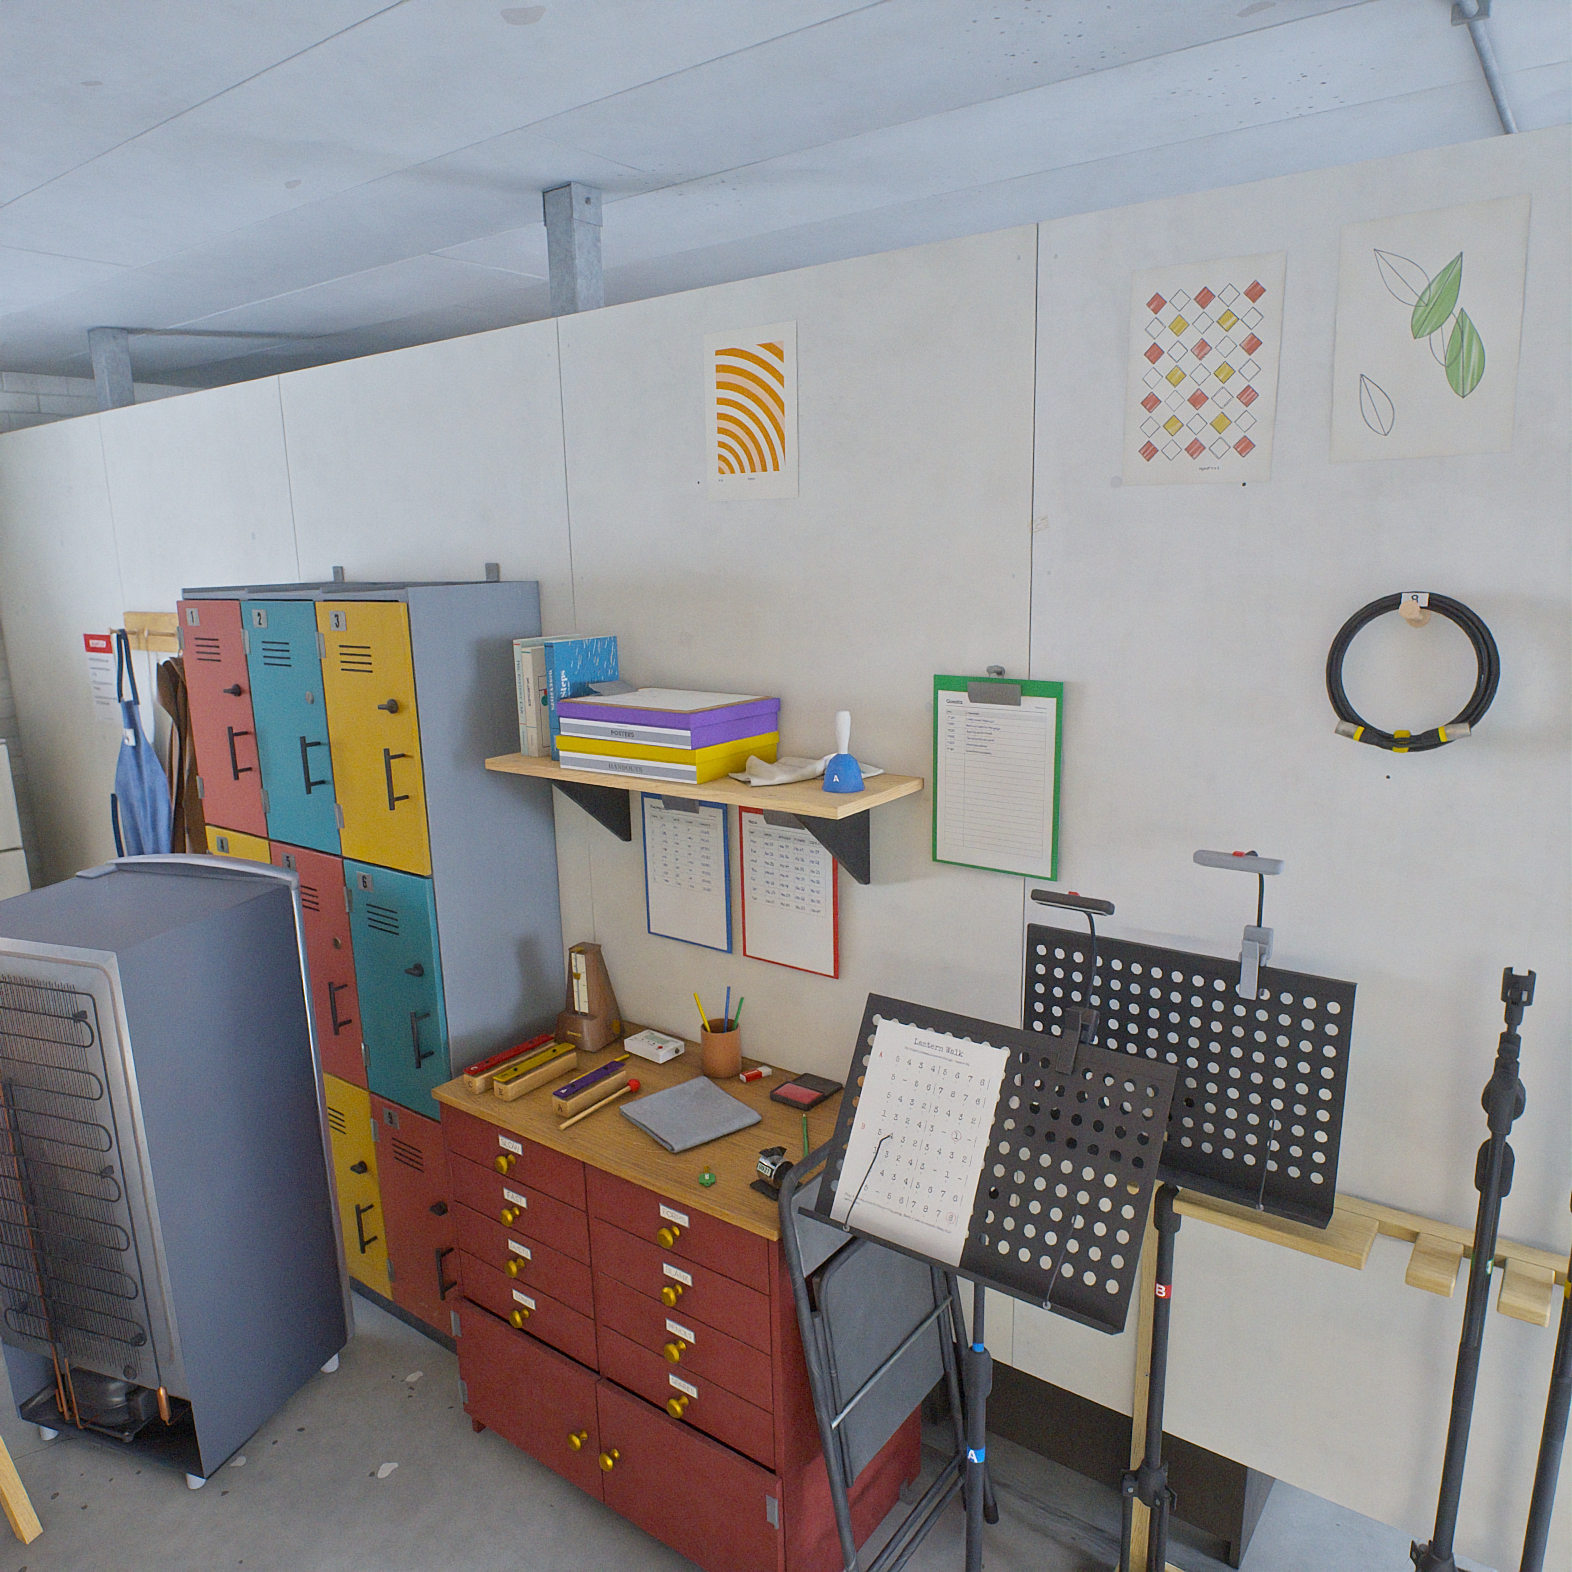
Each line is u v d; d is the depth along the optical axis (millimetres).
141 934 2095
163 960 2102
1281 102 1894
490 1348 2287
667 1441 2001
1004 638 1845
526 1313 2212
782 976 2263
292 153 2027
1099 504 1712
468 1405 2381
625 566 2308
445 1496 2254
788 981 2256
